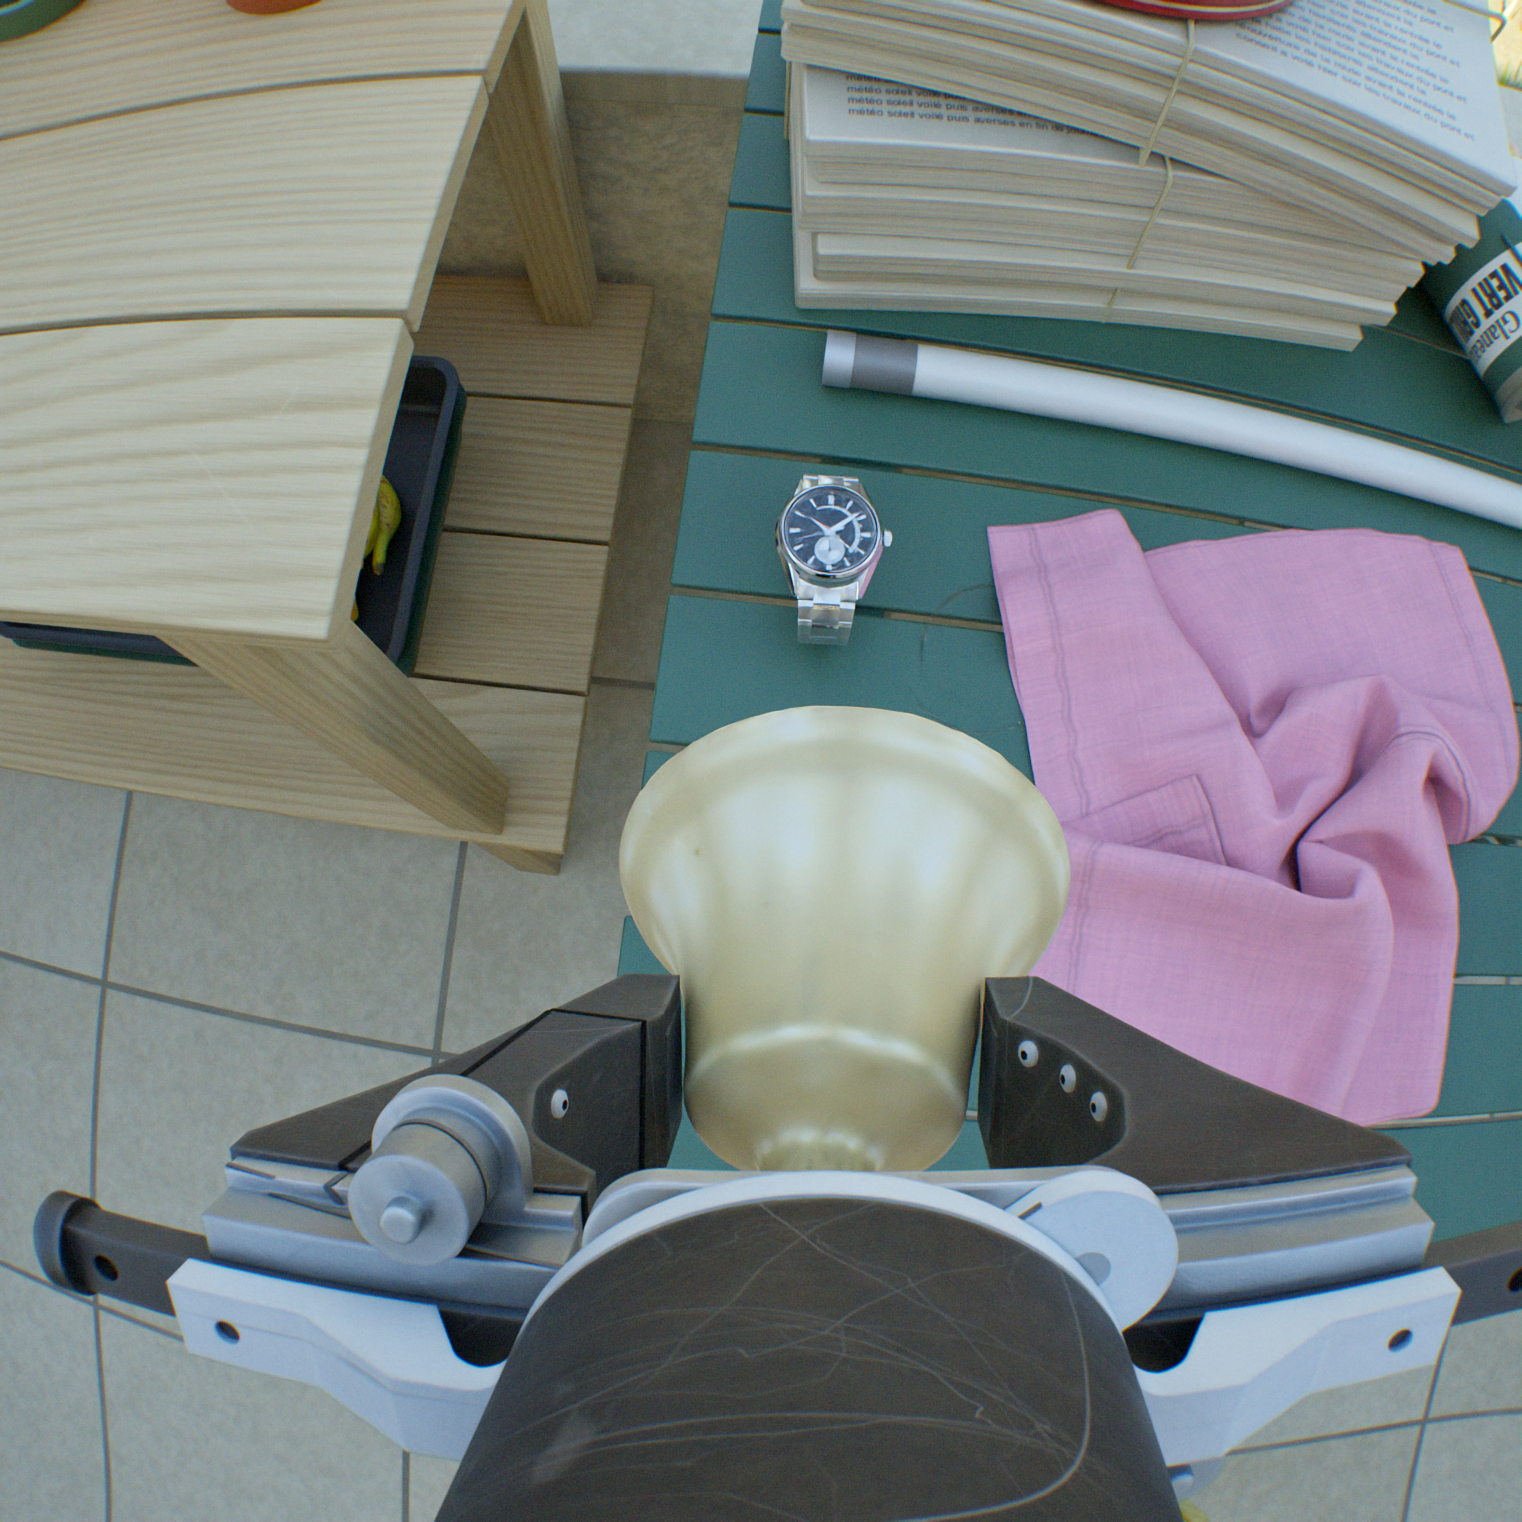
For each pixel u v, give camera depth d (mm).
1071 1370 69
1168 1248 90
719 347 541
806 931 183
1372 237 451
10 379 403
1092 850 466
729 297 546
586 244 932
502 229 969
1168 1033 473
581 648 949
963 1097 179
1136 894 468
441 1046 1175
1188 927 468
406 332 409
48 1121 1149
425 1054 1173
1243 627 496
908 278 524
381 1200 103
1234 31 351
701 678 508
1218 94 373
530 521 971
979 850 196
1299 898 432
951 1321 70
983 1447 57
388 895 1207
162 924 1199
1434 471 504
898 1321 69
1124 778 490
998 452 529
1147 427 515
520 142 756
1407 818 437
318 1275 110
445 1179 102
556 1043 163
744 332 542
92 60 445
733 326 543
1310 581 514
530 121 732
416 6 440
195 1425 1072
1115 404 511
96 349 404
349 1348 97
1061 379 511
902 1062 171
